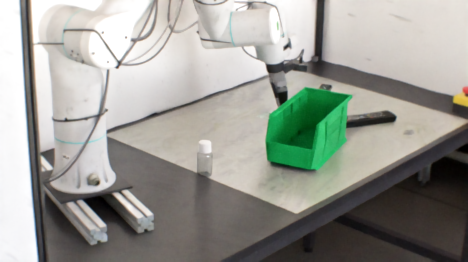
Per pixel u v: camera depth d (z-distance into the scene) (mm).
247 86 2919
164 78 2671
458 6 2773
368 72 3086
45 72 2324
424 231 3637
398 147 2461
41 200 1454
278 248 2039
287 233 2032
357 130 2575
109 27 1888
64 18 1933
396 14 2947
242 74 2941
